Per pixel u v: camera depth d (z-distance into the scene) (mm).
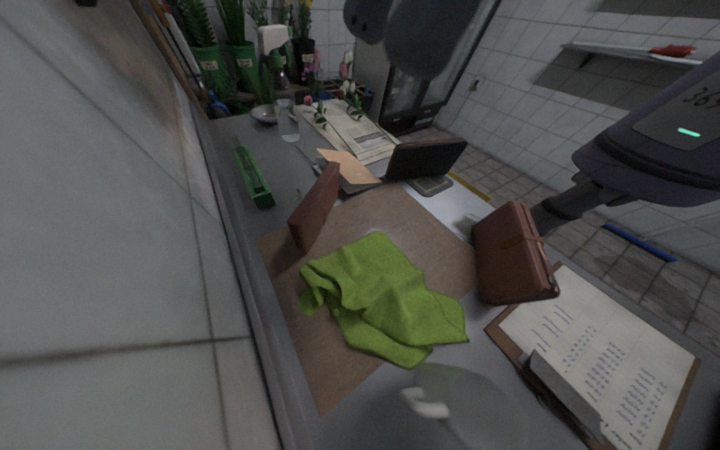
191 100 606
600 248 1421
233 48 1195
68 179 92
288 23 1392
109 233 98
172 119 307
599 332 281
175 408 89
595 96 1425
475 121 2130
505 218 306
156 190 160
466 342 266
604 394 238
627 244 1457
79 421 60
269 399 182
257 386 171
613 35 1285
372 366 242
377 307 259
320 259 328
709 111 367
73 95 122
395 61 118
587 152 526
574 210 619
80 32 168
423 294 293
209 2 1150
